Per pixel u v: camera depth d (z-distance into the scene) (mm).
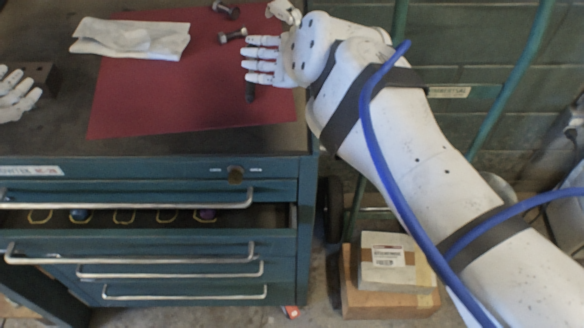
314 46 440
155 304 1332
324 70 448
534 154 1578
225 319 1496
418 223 217
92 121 725
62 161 700
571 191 303
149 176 738
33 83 727
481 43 1151
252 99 739
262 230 779
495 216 321
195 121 726
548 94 1313
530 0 1049
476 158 1590
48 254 1007
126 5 916
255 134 716
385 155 381
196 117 731
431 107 1358
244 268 1087
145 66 802
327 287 1561
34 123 728
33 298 1164
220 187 765
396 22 769
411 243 1384
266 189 771
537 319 289
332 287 1555
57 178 750
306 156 695
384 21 1092
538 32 780
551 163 1618
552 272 306
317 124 444
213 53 823
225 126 720
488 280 312
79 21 885
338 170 1652
